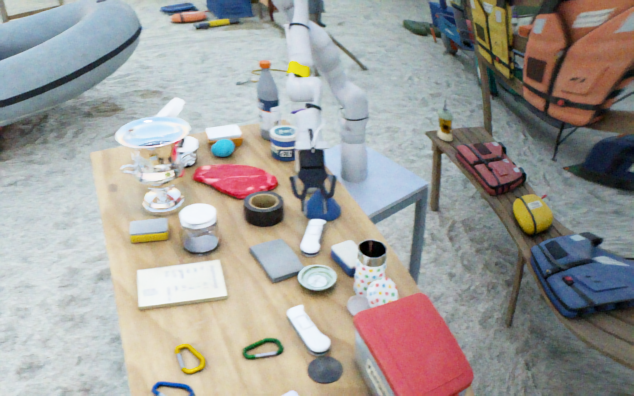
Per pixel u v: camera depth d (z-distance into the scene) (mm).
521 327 1867
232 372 1272
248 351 1311
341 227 1592
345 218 1621
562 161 2744
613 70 1356
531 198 1796
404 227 2721
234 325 1388
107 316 2705
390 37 5189
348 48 4988
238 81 4658
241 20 6170
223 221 1739
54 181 3848
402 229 2713
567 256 1446
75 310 2786
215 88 4613
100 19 3951
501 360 1810
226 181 1881
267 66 1951
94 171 2152
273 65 4844
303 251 1529
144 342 1411
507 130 3284
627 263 1384
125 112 4535
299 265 1484
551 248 1518
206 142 2167
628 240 1997
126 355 1389
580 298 1278
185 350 1360
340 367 1197
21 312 2855
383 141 3457
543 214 1680
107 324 2663
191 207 1633
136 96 4766
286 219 1681
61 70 3828
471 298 2183
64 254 3168
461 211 2694
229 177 1898
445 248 2506
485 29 1942
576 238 1502
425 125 3536
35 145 4365
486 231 2497
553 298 1377
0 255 3286
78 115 4668
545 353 1642
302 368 1229
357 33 5359
